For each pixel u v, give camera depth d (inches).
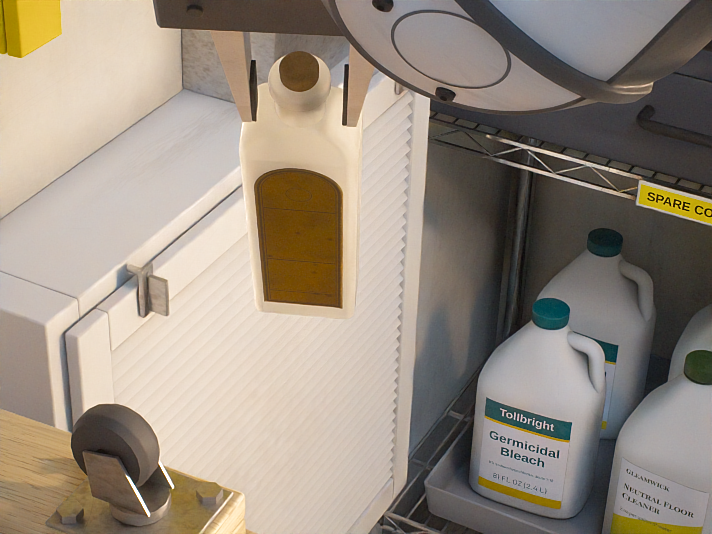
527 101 13.78
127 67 48.91
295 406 56.05
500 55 13.11
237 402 51.79
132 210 45.79
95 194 46.47
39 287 42.37
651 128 58.53
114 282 43.43
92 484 33.70
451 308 83.45
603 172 83.27
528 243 86.51
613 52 13.03
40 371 41.98
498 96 13.74
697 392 69.40
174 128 49.97
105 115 48.58
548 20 12.67
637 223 83.78
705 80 58.14
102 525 33.68
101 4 46.69
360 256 57.49
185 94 51.93
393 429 66.34
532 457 74.90
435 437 86.82
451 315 83.78
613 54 13.06
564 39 12.84
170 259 44.80
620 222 84.26
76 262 43.44
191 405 48.96
